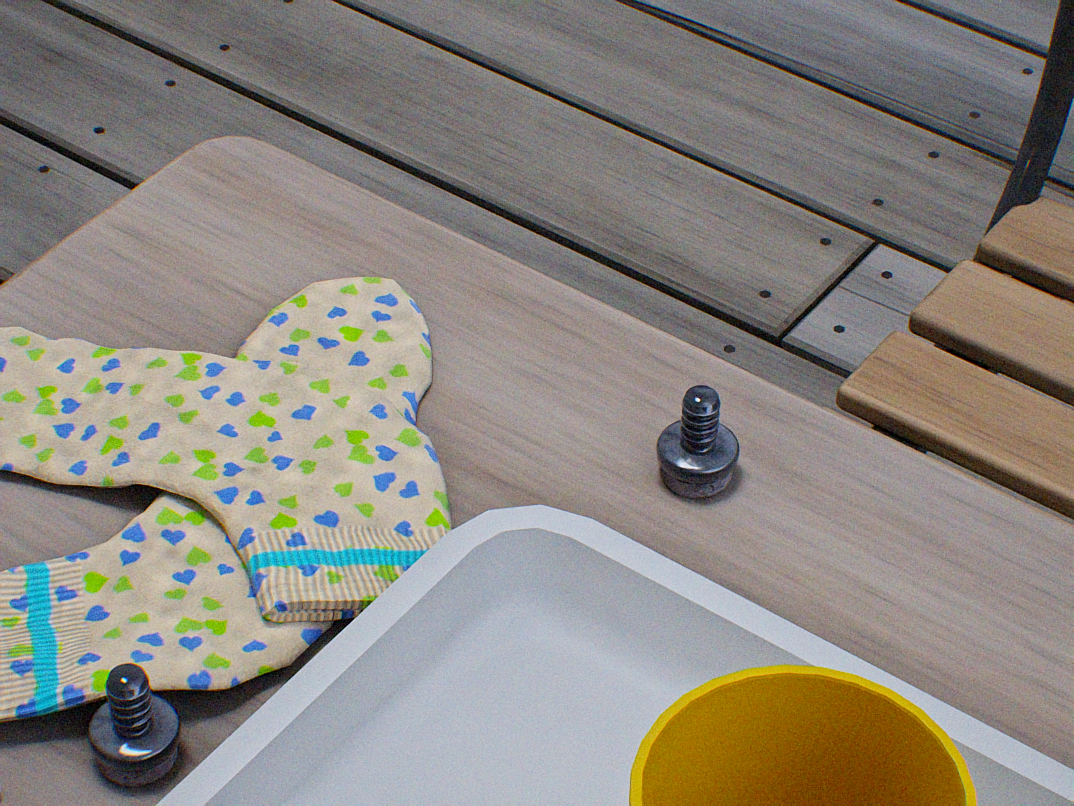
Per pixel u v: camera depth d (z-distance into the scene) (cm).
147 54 217.5
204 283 84.4
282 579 72.6
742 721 58.5
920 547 76.0
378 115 211.5
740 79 215.9
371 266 85.1
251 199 87.6
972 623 73.9
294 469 76.2
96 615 72.7
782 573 75.2
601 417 80.0
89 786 69.2
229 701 71.4
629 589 71.5
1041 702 71.7
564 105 212.8
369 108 212.2
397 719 70.1
